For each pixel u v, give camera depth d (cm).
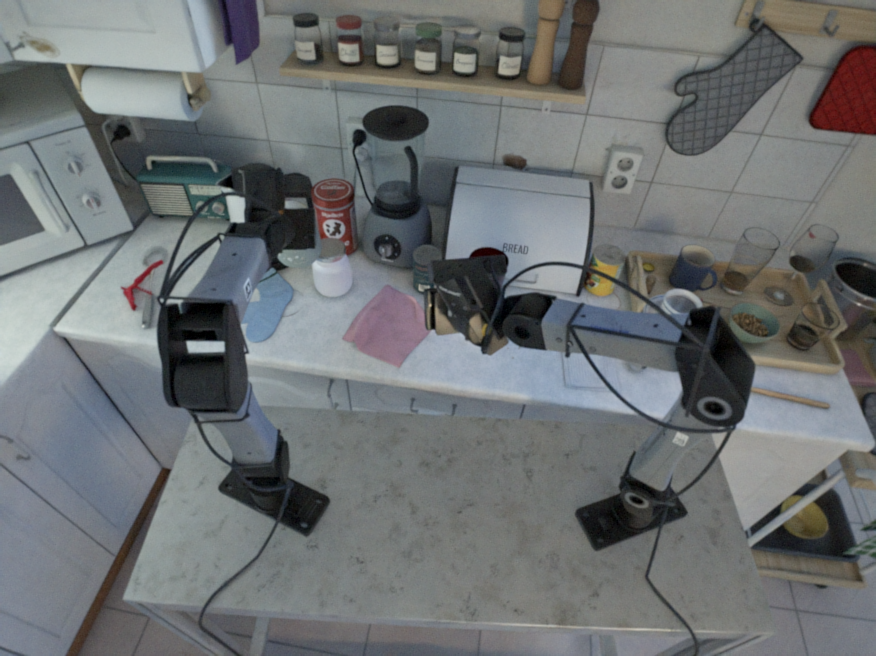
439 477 94.9
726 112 115.1
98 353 126.6
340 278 120.6
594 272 59.0
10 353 111.0
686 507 92.2
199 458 95.9
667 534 88.9
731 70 108.5
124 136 142.0
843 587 159.3
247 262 68.9
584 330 65.9
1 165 110.4
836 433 103.5
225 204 138.1
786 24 103.3
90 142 118.3
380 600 80.9
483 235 123.4
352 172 146.5
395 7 114.1
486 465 96.7
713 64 111.7
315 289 126.5
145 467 164.3
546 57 109.0
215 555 84.6
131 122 140.9
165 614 85.8
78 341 124.0
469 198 125.1
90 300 122.1
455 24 114.8
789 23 103.1
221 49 102.4
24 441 116.1
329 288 121.7
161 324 57.9
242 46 99.4
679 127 119.4
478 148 135.4
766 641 158.0
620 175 132.6
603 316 66.9
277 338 116.0
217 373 58.8
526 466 96.8
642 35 110.6
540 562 85.4
